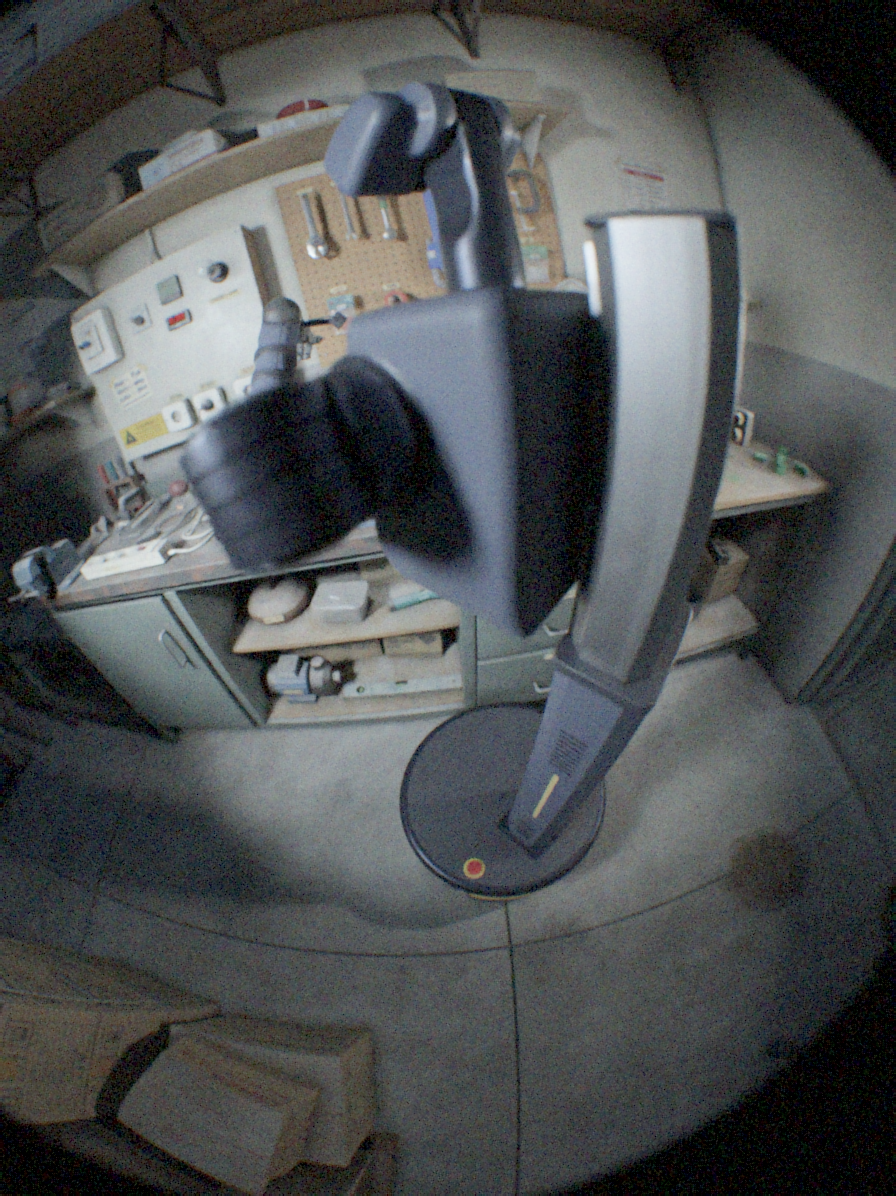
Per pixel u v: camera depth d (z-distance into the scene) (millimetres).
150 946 663
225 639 1059
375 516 247
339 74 471
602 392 197
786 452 666
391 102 138
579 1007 393
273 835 997
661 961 401
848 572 513
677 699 1005
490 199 187
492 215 195
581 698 311
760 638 947
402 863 865
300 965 640
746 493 613
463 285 240
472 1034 413
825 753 548
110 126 482
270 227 793
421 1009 500
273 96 514
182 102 483
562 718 349
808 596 694
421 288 886
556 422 201
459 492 226
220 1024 409
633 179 575
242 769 1223
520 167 625
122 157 573
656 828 710
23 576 730
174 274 780
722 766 750
